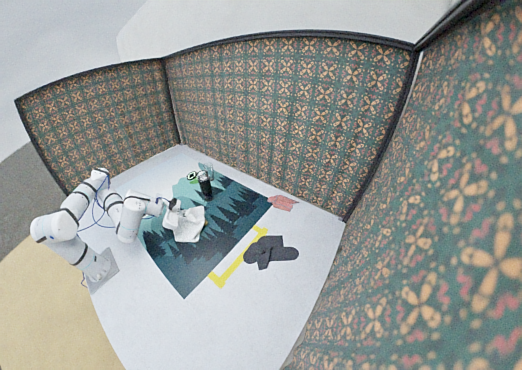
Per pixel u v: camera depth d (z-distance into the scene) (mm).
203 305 544
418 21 319
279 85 758
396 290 172
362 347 159
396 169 431
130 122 1168
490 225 66
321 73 610
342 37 451
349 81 563
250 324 501
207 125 1293
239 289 613
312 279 654
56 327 544
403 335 108
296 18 581
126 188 1081
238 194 1096
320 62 584
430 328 81
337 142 753
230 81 916
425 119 274
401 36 398
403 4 311
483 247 67
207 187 950
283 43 620
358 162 722
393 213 328
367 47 450
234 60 813
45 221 295
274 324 503
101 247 662
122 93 998
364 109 591
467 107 121
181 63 1065
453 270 92
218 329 475
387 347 116
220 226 878
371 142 636
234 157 1301
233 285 626
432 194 189
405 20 348
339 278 478
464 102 128
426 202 201
